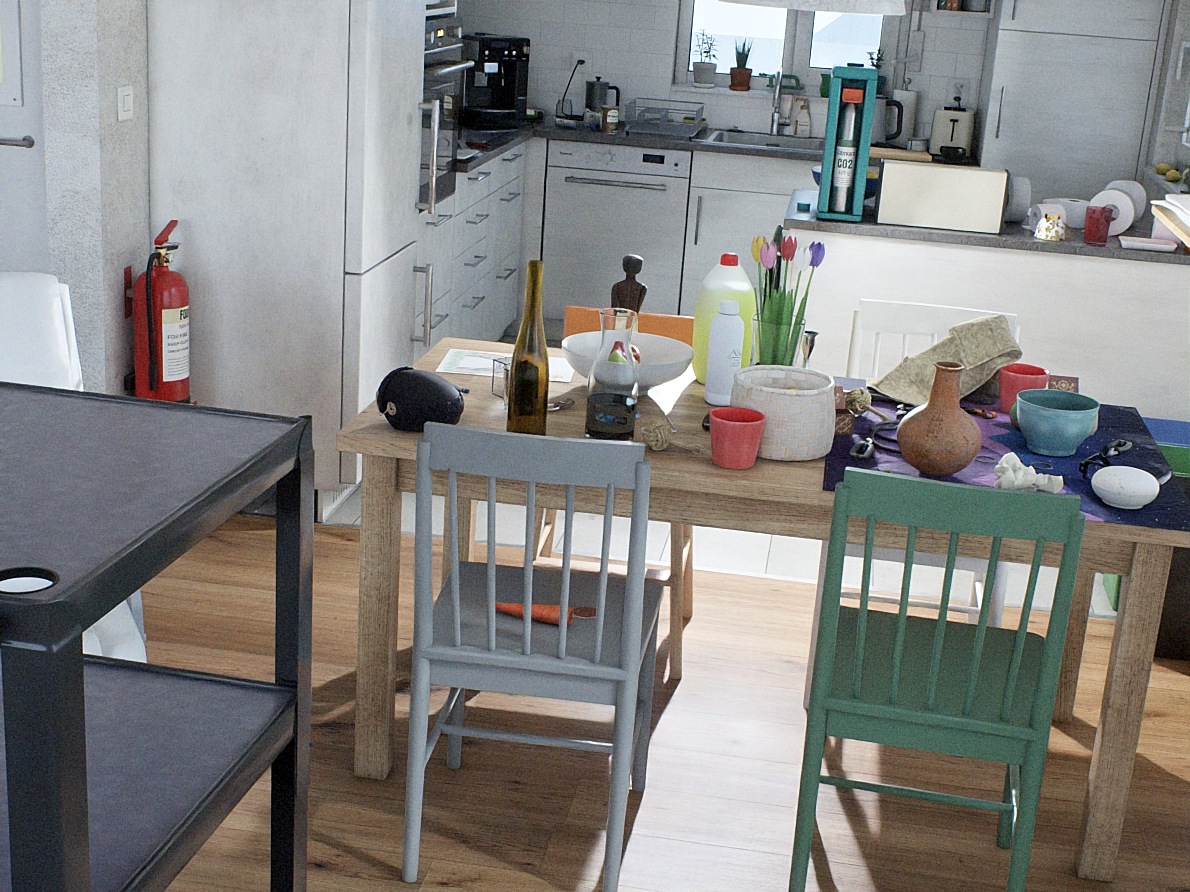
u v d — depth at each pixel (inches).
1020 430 136.63
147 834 73.60
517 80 272.44
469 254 236.02
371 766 132.46
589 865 122.66
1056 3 249.22
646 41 282.41
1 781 77.19
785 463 123.73
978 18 272.90
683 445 124.35
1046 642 106.60
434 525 189.73
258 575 171.94
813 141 278.18
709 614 170.03
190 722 84.02
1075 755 145.10
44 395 85.09
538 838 125.83
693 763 138.97
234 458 77.27
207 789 77.72
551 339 279.43
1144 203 207.96
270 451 78.60
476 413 130.95
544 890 119.06
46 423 80.55
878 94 278.60
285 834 91.12
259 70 174.27
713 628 166.62
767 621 169.28
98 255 170.42
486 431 107.81
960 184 193.62
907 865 125.66
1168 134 246.90
